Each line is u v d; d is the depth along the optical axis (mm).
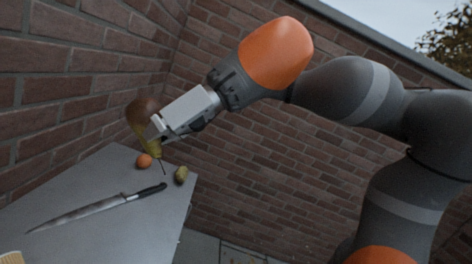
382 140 1423
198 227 1712
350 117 377
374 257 419
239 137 1439
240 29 1215
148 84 1051
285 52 328
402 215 411
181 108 323
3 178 436
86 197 582
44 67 422
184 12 1137
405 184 406
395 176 424
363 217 474
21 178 485
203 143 1460
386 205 432
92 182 641
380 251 418
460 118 340
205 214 1665
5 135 401
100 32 544
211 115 390
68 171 641
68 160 643
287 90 448
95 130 730
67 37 448
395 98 348
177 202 719
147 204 653
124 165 784
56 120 522
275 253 1785
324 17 1182
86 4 460
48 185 566
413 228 403
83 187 609
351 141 1432
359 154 1460
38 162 518
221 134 1433
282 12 1180
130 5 623
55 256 421
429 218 397
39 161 520
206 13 1190
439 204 389
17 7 329
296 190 1571
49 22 393
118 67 703
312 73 422
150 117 310
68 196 561
